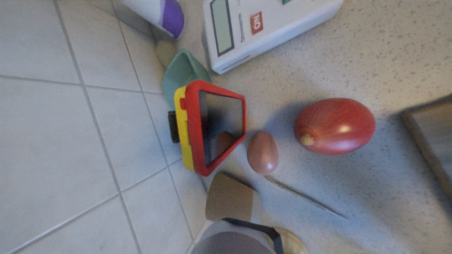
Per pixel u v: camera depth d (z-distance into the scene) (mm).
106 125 193
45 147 138
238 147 252
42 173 132
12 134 124
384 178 140
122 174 192
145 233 195
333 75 147
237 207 197
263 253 52
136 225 188
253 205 195
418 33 110
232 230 64
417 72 114
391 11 115
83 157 161
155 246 201
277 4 137
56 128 149
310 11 125
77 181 151
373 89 131
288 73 174
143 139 237
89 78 192
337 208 172
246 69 209
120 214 176
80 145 162
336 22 137
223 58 182
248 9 153
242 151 248
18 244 111
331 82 150
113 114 206
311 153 177
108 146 187
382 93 128
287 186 208
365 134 101
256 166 178
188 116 81
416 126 114
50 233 126
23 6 155
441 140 107
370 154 142
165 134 284
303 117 134
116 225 169
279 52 176
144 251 187
